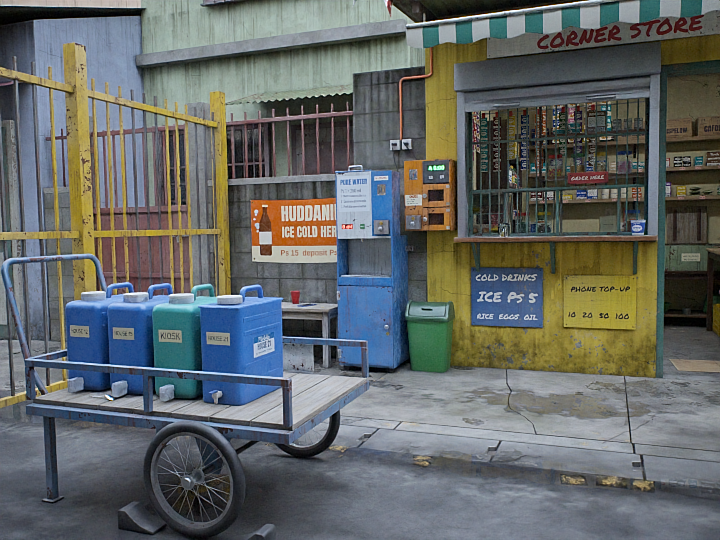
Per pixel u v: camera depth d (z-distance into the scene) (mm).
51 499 2528
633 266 4320
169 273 5764
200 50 7039
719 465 2784
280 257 5308
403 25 6222
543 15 3699
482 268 4718
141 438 3279
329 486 2630
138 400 2464
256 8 6898
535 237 4322
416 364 4686
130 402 2437
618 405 3723
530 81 4359
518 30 3765
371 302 4616
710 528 2215
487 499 2480
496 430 3316
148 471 2249
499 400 3873
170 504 2482
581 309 4493
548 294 4578
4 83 5872
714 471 2718
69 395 2557
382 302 4586
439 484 2631
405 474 2743
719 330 5820
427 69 4776
